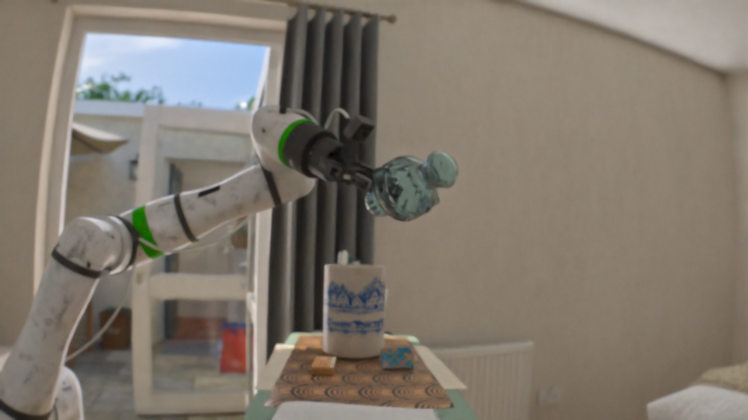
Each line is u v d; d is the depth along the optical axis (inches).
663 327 94.53
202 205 38.34
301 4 68.73
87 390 116.36
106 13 64.66
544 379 82.74
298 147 33.92
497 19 85.18
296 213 69.62
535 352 82.40
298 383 33.94
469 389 73.93
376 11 77.07
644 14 85.33
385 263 74.27
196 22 70.61
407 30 78.68
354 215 66.52
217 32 72.28
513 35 86.08
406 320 74.71
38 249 58.39
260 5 70.60
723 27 84.69
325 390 32.53
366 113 70.60
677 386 95.60
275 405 28.71
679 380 95.91
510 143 83.68
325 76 71.82
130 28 67.55
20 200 56.83
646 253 93.76
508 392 76.34
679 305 96.82
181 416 107.99
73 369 133.62
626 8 84.04
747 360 101.35
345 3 75.34
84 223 29.81
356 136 32.95
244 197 39.12
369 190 30.51
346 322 42.10
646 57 99.02
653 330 93.33
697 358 98.57
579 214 87.90
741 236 105.89
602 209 90.07
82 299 30.17
